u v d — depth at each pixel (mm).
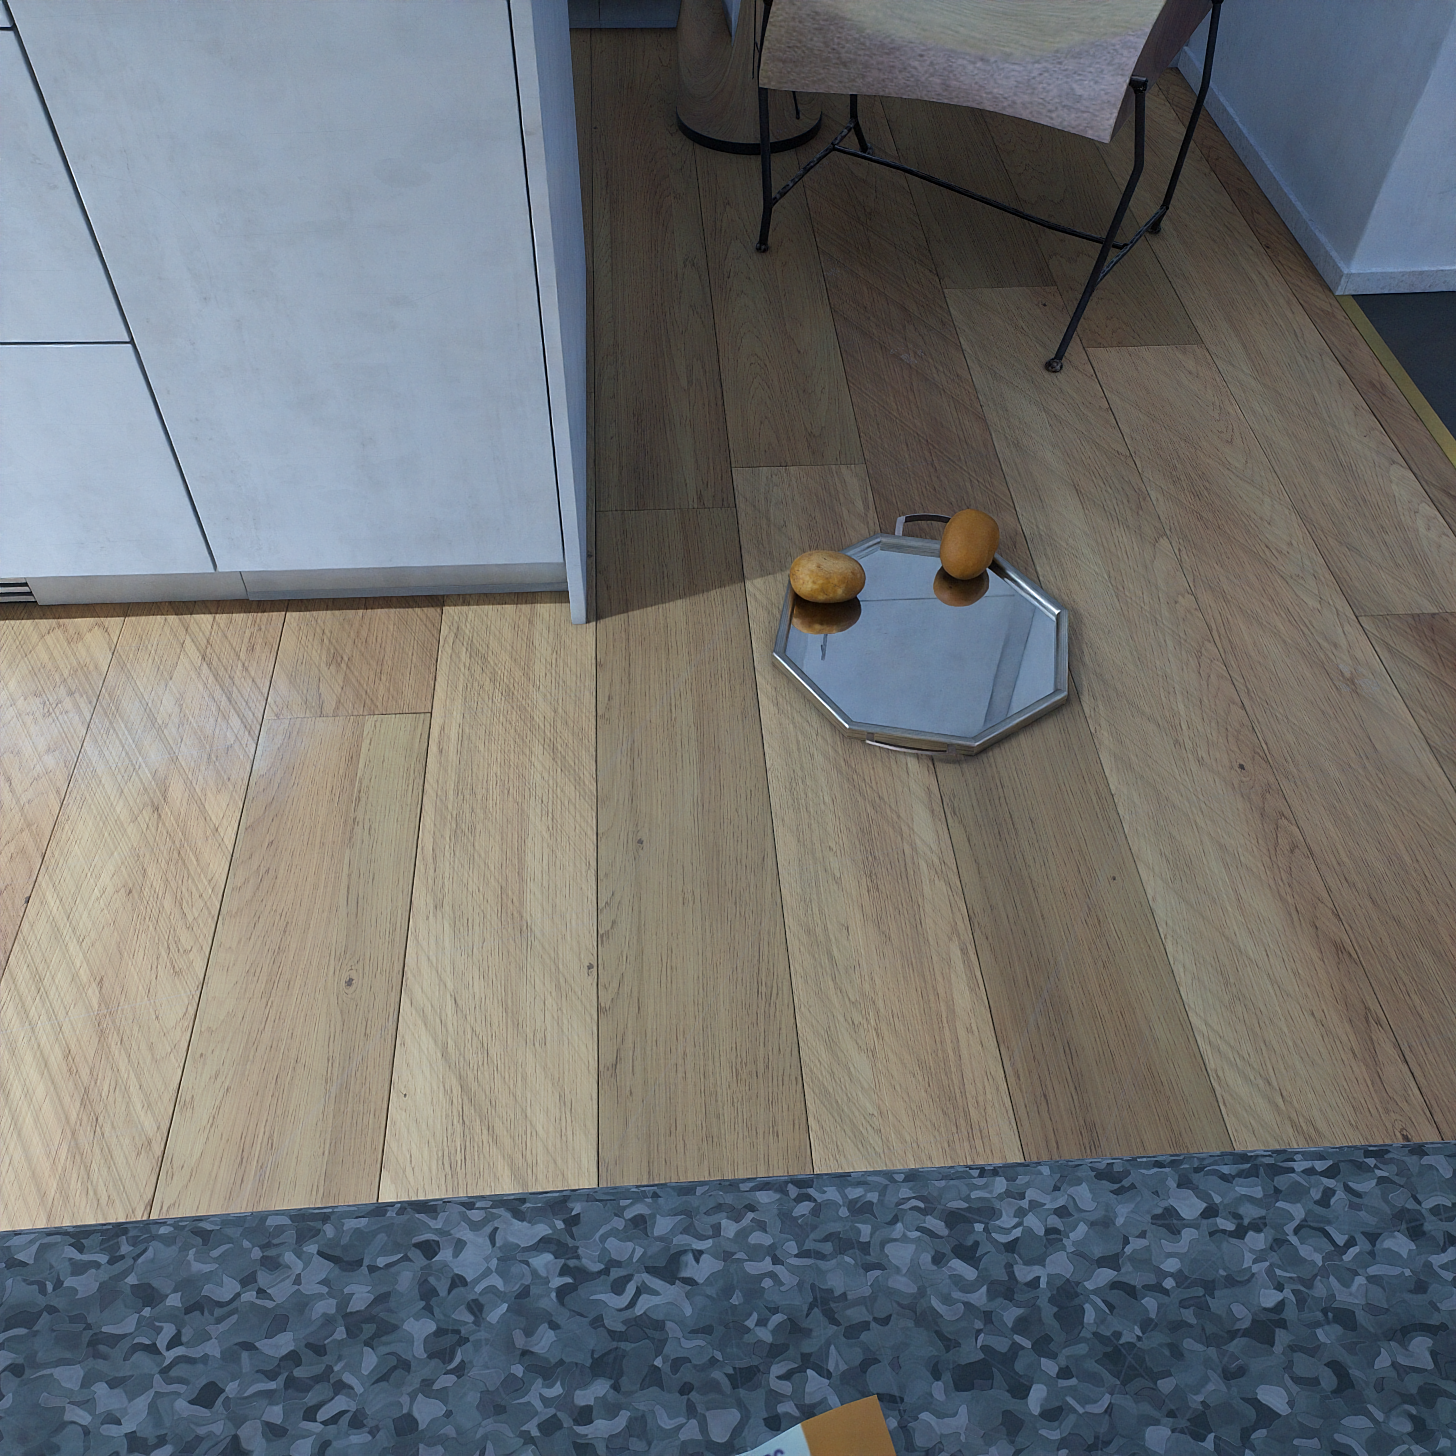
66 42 1108
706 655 1605
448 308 1306
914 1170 228
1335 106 2189
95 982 1291
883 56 1889
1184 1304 214
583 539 1651
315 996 1284
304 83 1142
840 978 1308
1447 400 1991
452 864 1391
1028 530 1774
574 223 1796
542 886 1375
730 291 2163
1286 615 1672
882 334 2086
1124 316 2134
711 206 2349
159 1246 217
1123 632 1646
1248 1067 1255
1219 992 1308
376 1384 204
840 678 1572
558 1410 202
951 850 1416
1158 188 2420
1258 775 1495
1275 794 1478
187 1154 1178
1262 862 1415
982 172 2452
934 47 1861
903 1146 1194
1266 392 1997
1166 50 1898
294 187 1208
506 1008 1279
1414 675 1605
